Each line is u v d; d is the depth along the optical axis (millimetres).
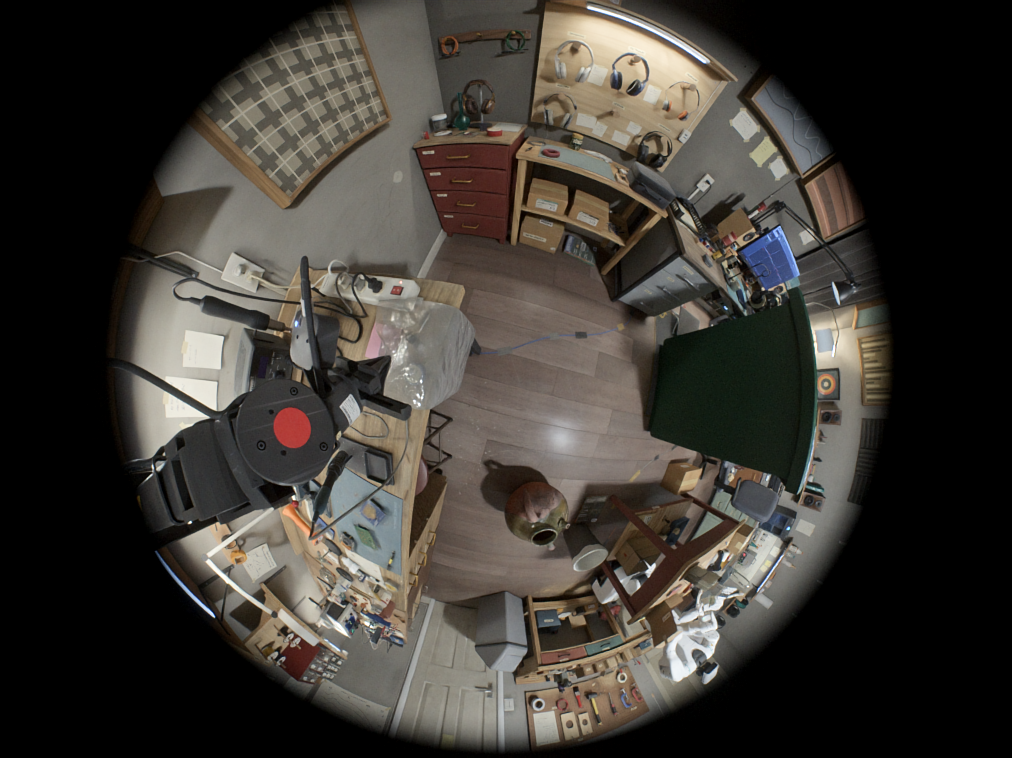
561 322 1159
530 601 744
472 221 1003
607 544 933
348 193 337
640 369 1129
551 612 592
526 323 1154
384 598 177
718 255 415
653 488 1004
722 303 523
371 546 241
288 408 53
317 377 88
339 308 327
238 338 147
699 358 704
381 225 592
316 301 335
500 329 1148
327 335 101
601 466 1044
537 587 857
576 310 1171
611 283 1205
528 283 1188
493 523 986
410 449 300
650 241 742
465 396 1098
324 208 286
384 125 235
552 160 483
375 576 228
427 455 1047
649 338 1159
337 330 111
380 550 252
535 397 1102
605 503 1001
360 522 263
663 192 385
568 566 903
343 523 257
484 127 407
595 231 844
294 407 56
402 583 232
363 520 265
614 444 1064
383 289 295
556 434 1075
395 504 279
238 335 146
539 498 763
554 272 1204
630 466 1039
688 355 804
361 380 153
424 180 677
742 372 375
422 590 578
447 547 939
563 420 1086
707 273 451
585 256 1193
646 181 389
